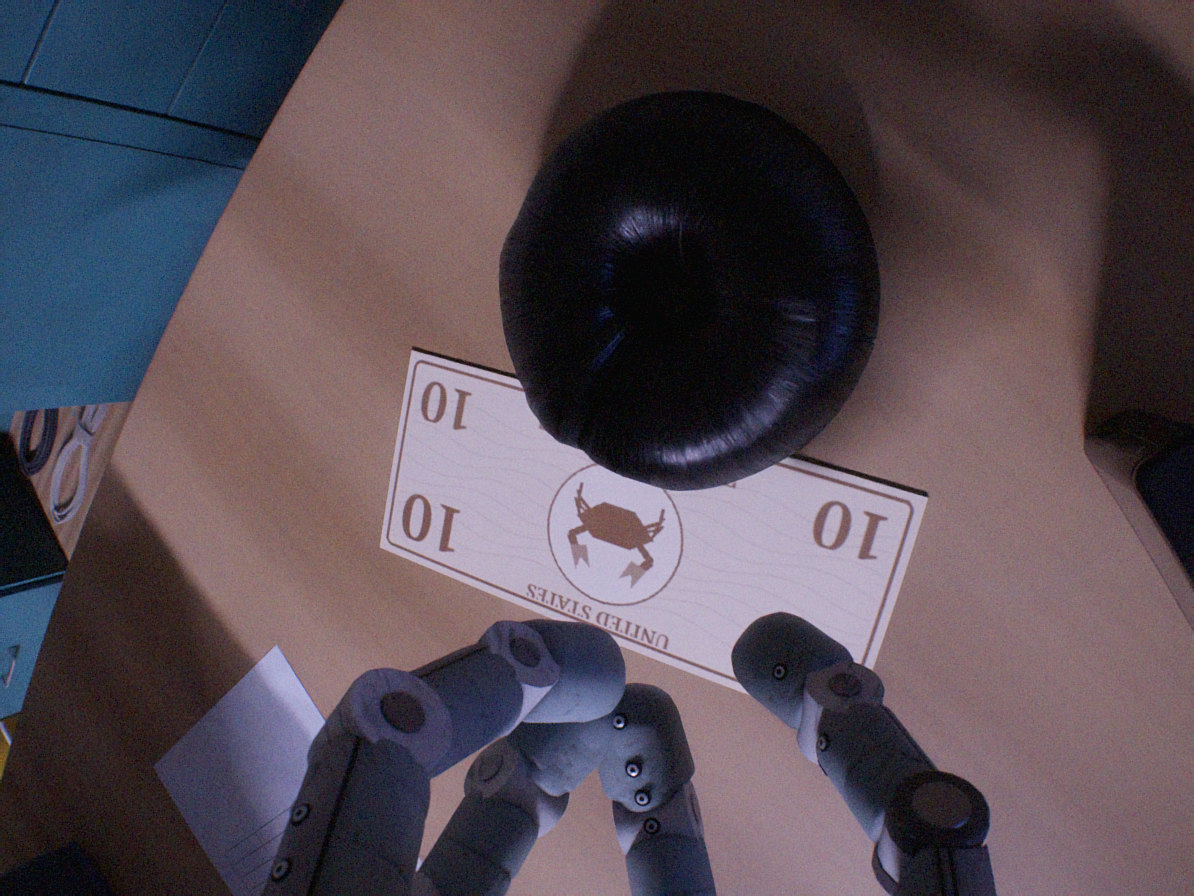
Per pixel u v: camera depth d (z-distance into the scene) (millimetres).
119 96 1005
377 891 90
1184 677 167
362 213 253
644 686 171
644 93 210
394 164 246
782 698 161
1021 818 187
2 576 1568
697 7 201
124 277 1256
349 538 269
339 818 97
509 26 225
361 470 264
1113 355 169
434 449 249
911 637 196
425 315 247
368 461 262
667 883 152
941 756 195
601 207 181
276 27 1128
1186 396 162
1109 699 175
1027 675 184
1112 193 164
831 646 163
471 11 229
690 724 224
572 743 160
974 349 183
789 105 195
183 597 313
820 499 202
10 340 1142
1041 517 180
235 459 290
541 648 151
